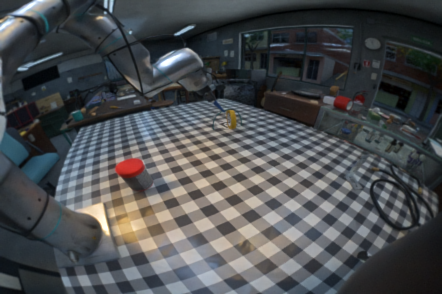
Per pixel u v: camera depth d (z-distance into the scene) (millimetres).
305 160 511
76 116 845
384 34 761
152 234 271
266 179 435
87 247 187
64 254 152
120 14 1192
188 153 554
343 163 488
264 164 497
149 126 782
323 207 330
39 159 819
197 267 207
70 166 463
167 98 4597
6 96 1493
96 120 962
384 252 69
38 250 420
